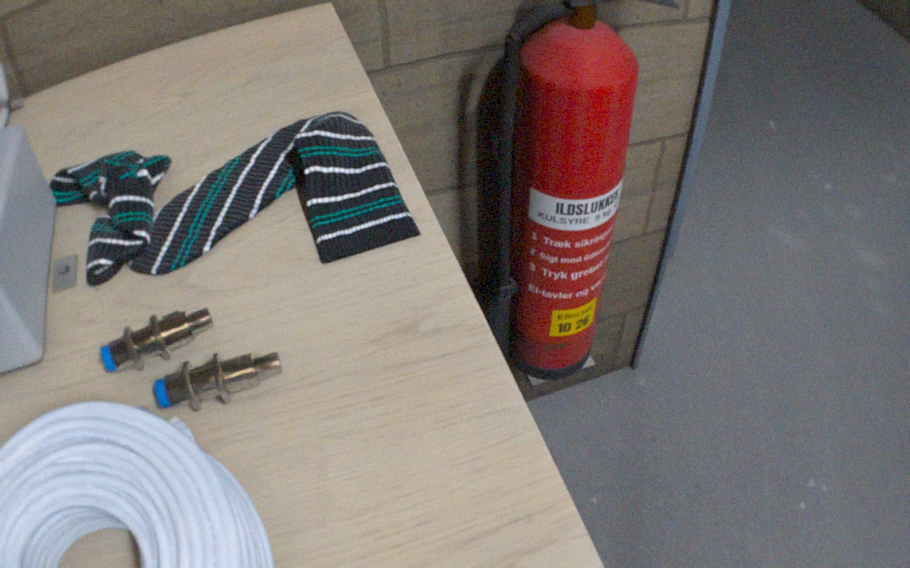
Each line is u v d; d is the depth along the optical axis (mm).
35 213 419
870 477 1236
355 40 726
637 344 1393
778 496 1236
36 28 564
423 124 841
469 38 772
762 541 1177
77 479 278
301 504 331
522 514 326
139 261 436
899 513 1170
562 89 705
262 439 356
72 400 370
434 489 337
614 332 1337
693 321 1529
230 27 653
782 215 1749
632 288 1250
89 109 574
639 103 931
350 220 454
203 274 433
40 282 404
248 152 506
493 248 1045
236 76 587
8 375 381
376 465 346
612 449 1332
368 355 390
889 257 1643
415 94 805
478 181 939
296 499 333
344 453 350
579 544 315
